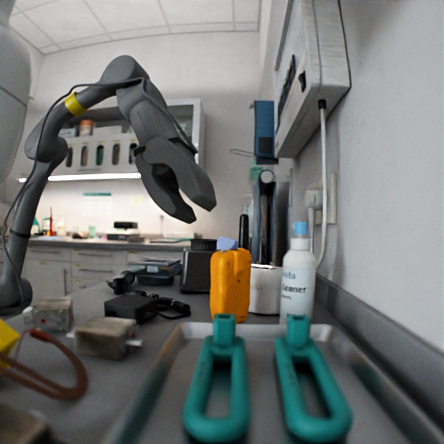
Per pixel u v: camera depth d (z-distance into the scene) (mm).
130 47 2394
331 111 443
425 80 183
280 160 1097
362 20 279
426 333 187
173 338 272
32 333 214
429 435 113
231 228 2363
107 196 2428
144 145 423
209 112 2357
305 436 138
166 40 2370
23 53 233
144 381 185
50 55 2455
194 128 2037
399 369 200
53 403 165
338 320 367
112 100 2413
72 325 325
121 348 246
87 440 135
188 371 234
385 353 229
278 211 1146
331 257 453
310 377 222
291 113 509
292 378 192
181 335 304
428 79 178
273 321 380
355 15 296
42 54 2434
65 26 2052
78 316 361
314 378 220
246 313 365
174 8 1985
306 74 371
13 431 98
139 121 432
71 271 1872
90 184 2439
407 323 217
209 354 236
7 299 521
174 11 2025
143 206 2409
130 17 2062
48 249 1878
